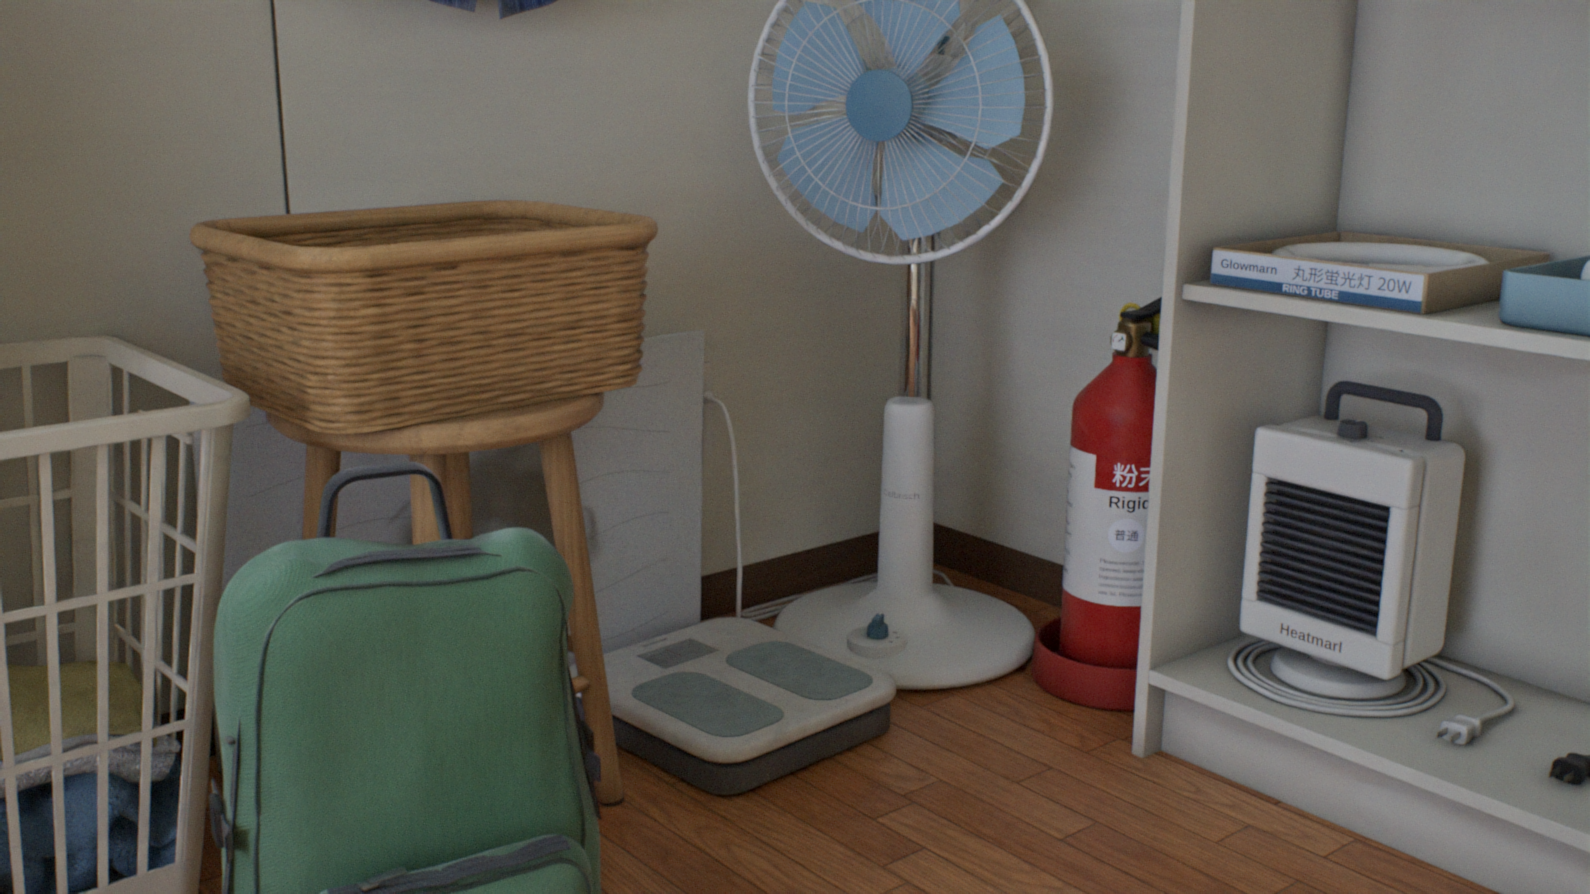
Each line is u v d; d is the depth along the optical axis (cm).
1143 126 186.3
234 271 131.0
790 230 200.0
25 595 149.2
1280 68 156.2
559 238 132.8
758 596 208.6
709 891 138.6
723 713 160.5
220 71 151.1
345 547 106.8
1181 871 142.4
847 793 156.8
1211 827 150.4
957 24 177.8
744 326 198.3
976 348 213.2
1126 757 165.0
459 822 108.4
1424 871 142.7
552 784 112.8
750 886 139.4
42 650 144.0
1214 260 151.5
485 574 108.2
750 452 203.0
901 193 173.0
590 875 108.8
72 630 145.5
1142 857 144.8
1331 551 153.2
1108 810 153.6
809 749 160.9
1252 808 154.2
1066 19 192.8
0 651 113.8
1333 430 156.1
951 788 157.9
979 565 219.0
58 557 150.5
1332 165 165.4
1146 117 185.8
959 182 171.8
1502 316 131.0
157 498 117.9
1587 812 132.8
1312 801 152.8
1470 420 160.0
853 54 167.7
